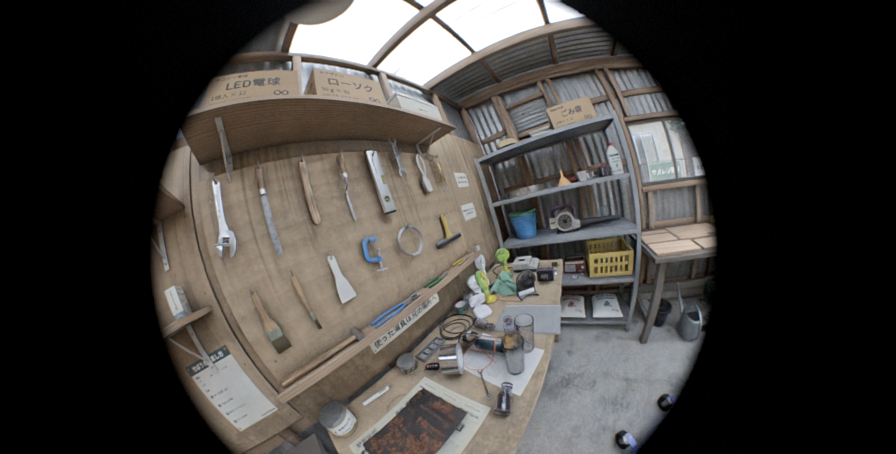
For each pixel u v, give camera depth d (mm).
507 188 1717
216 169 254
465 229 1219
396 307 675
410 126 705
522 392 392
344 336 539
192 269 207
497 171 1650
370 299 636
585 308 1292
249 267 342
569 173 1240
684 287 557
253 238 356
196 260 220
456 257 1058
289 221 444
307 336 446
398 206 777
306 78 499
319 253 514
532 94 1118
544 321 639
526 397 370
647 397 339
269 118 279
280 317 394
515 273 1197
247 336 304
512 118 1342
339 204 577
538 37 469
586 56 556
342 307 552
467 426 347
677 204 561
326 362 424
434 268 910
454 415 381
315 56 443
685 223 523
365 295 623
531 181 1482
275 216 410
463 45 689
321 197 527
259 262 367
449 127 824
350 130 561
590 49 447
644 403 326
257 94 199
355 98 430
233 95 146
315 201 511
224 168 277
